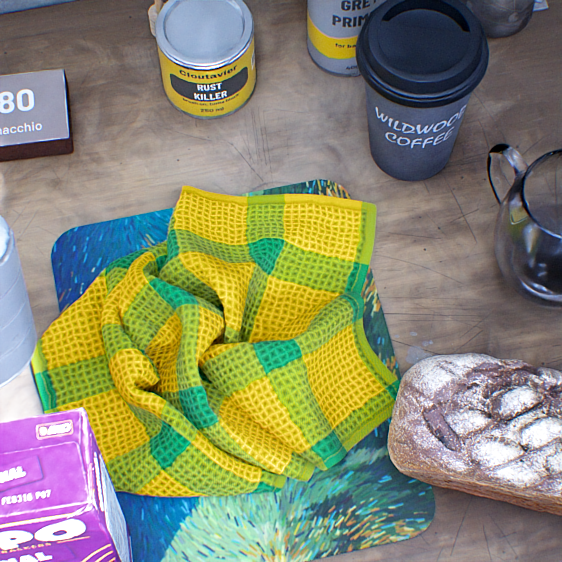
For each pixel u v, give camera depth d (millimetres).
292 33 1270
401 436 1023
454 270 1166
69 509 863
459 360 1024
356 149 1217
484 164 1208
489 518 1075
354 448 1099
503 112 1230
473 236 1179
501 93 1238
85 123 1233
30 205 1199
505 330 1142
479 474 1006
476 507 1079
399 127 1121
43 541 904
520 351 1134
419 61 1071
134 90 1247
